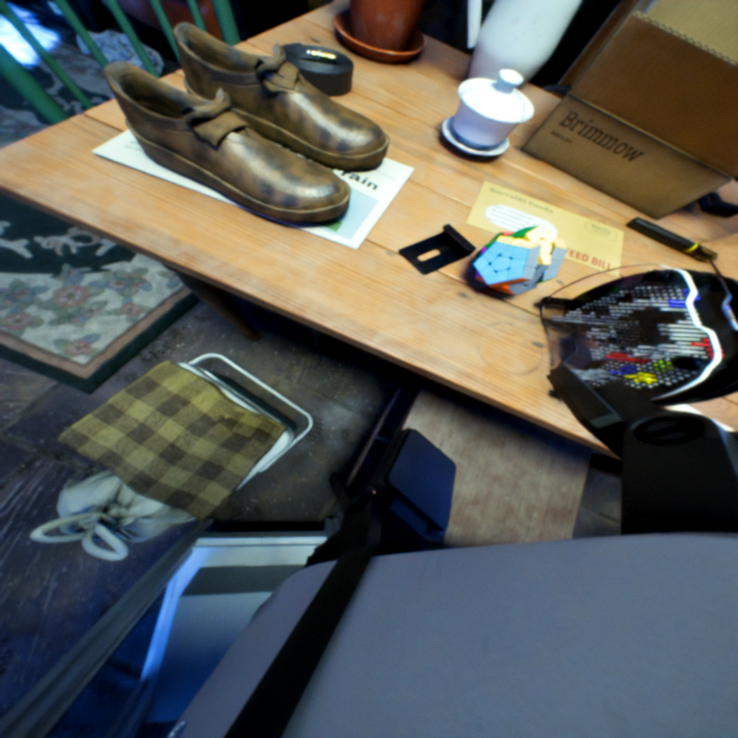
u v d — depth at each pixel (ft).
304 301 0.843
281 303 0.827
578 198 1.258
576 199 1.253
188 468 1.572
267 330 3.278
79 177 0.850
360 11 1.209
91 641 1.230
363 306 0.873
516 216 1.133
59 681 1.062
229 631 1.745
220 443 1.644
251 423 1.756
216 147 0.743
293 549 2.212
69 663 1.120
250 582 1.934
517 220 1.126
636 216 1.289
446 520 0.294
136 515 1.911
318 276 0.881
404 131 1.201
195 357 3.034
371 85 1.271
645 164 1.143
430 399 1.804
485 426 1.808
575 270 1.096
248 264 0.852
